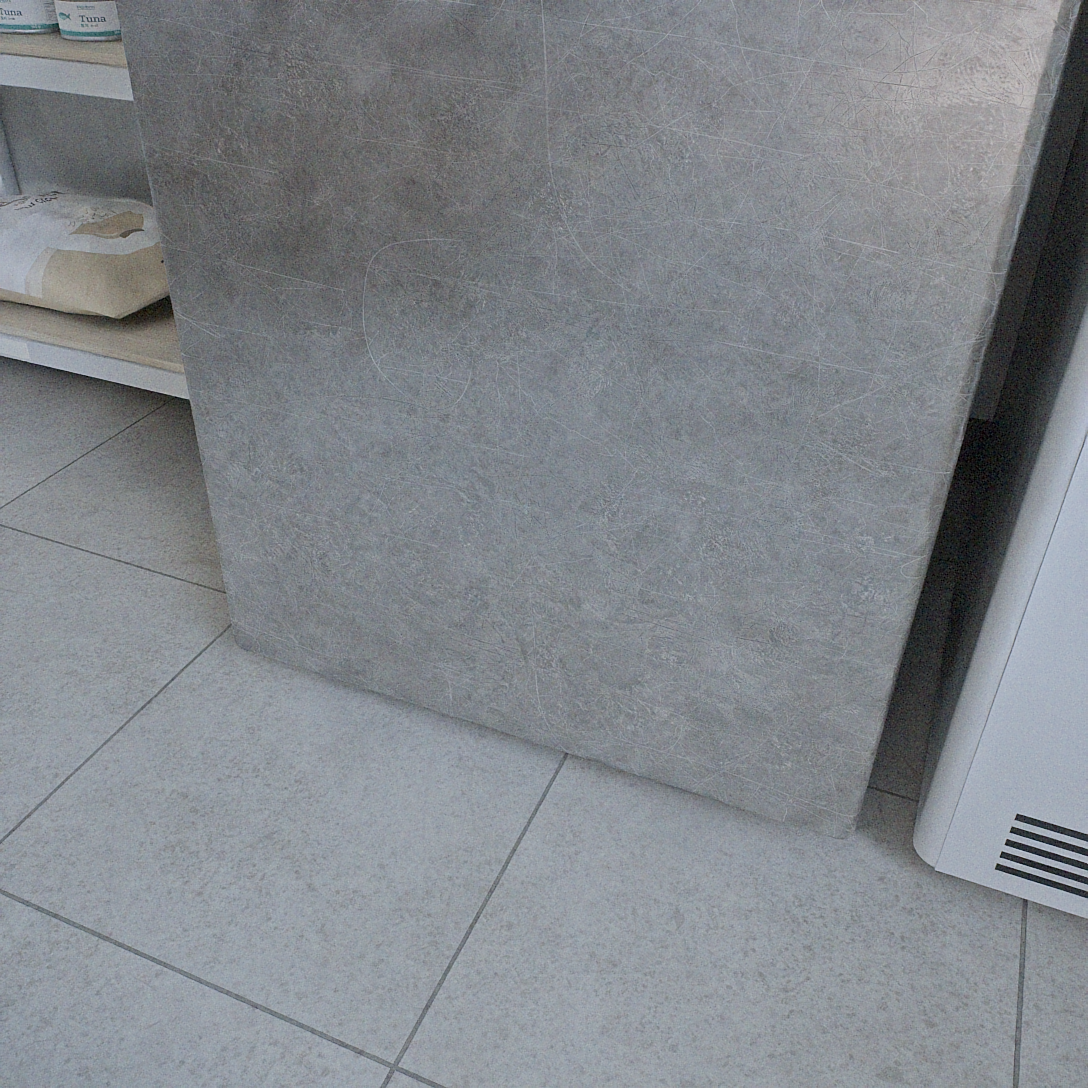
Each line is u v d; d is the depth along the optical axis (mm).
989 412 1346
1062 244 866
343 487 864
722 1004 779
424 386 778
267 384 839
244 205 759
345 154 705
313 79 686
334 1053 744
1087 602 675
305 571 936
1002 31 524
